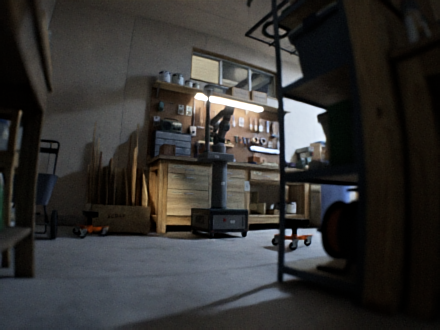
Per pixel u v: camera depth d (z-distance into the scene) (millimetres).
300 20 1323
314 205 4273
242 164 3597
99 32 3532
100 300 853
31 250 996
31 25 623
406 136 746
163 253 1831
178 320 746
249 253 1918
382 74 787
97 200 2980
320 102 1417
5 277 928
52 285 937
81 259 1446
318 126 5351
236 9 3696
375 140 811
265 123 4668
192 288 1073
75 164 3262
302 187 4192
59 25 3269
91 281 1058
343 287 876
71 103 3296
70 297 841
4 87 1004
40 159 3063
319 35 1147
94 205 2650
